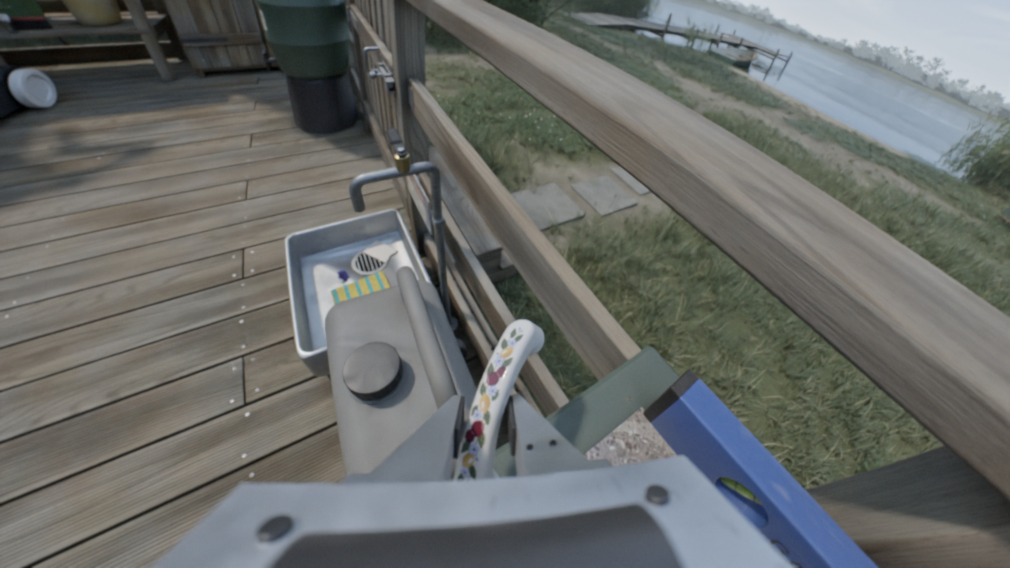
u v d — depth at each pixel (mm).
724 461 169
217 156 1309
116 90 1517
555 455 106
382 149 1331
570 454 107
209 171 1229
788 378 1645
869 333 128
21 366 587
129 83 1597
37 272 747
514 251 500
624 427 211
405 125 855
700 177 181
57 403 565
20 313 662
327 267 899
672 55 8346
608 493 73
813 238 154
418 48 754
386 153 1267
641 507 52
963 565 117
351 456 347
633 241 2205
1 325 628
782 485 155
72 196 963
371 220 979
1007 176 6169
